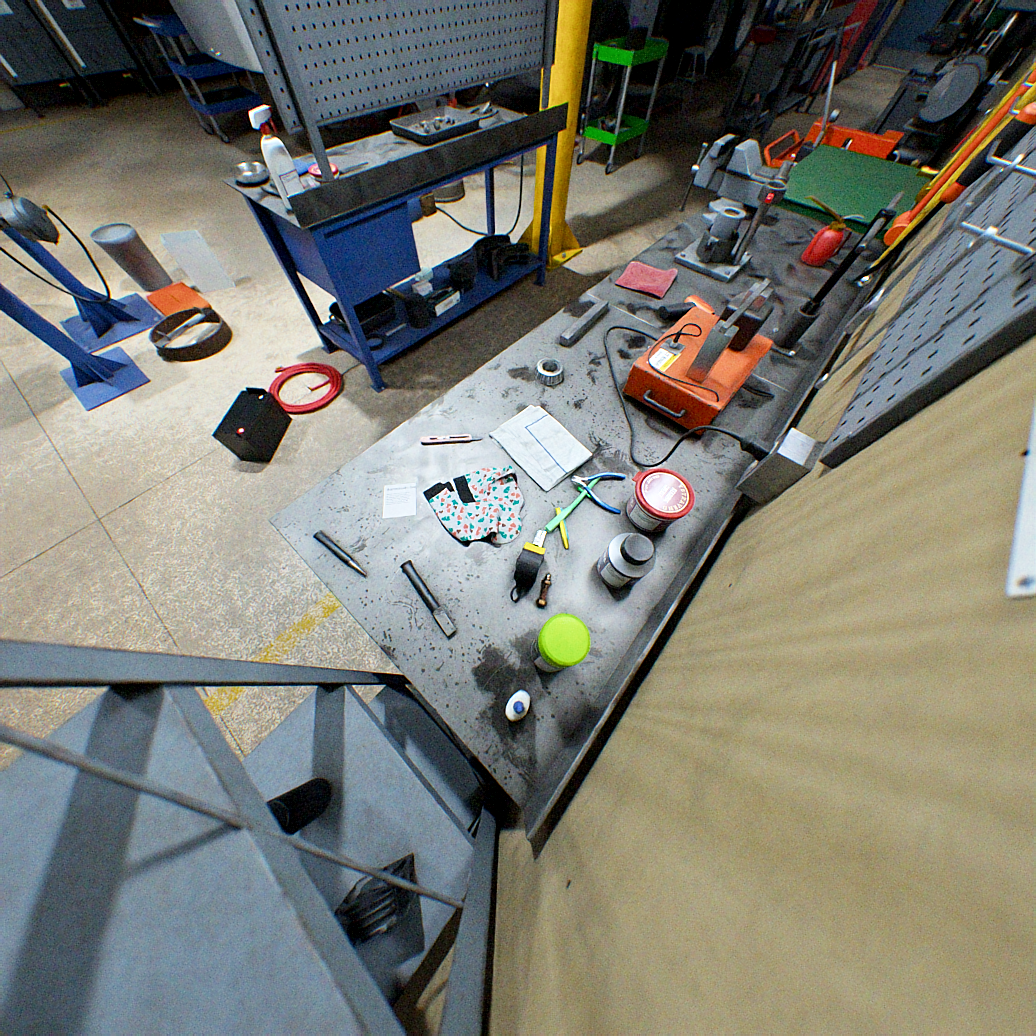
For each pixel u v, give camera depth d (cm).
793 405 83.6
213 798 25.0
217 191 351.9
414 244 183.4
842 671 22.3
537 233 285.7
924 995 11.0
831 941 13.8
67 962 21.1
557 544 71.8
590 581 68.0
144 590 152.5
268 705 132.2
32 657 21.5
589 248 311.6
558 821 45.6
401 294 232.3
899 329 54.7
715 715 31.1
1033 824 11.4
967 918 11.3
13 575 154.5
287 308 256.9
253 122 121.2
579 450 82.4
